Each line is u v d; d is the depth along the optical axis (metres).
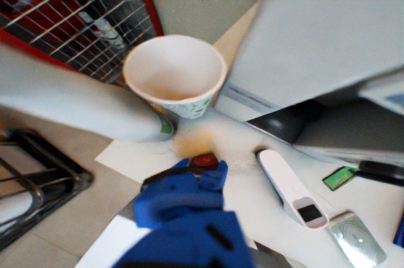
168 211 0.069
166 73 0.113
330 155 0.134
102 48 0.495
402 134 0.086
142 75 0.092
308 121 0.175
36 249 0.855
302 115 0.168
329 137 0.132
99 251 0.125
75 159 0.974
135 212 0.068
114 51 0.496
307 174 0.180
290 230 0.165
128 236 0.129
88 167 0.970
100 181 0.958
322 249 0.164
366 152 0.097
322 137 0.140
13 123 0.990
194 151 0.175
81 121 0.055
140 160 0.168
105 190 0.950
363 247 0.160
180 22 0.414
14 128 0.898
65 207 0.911
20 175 0.650
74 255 0.864
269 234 0.162
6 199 0.558
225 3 0.299
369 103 0.123
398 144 0.084
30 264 0.838
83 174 0.901
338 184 0.178
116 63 0.487
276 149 0.184
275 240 0.162
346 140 0.115
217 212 0.063
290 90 0.069
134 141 0.090
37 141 0.978
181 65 0.108
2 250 0.841
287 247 0.161
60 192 0.759
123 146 0.169
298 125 0.180
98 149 0.999
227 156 0.177
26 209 0.612
